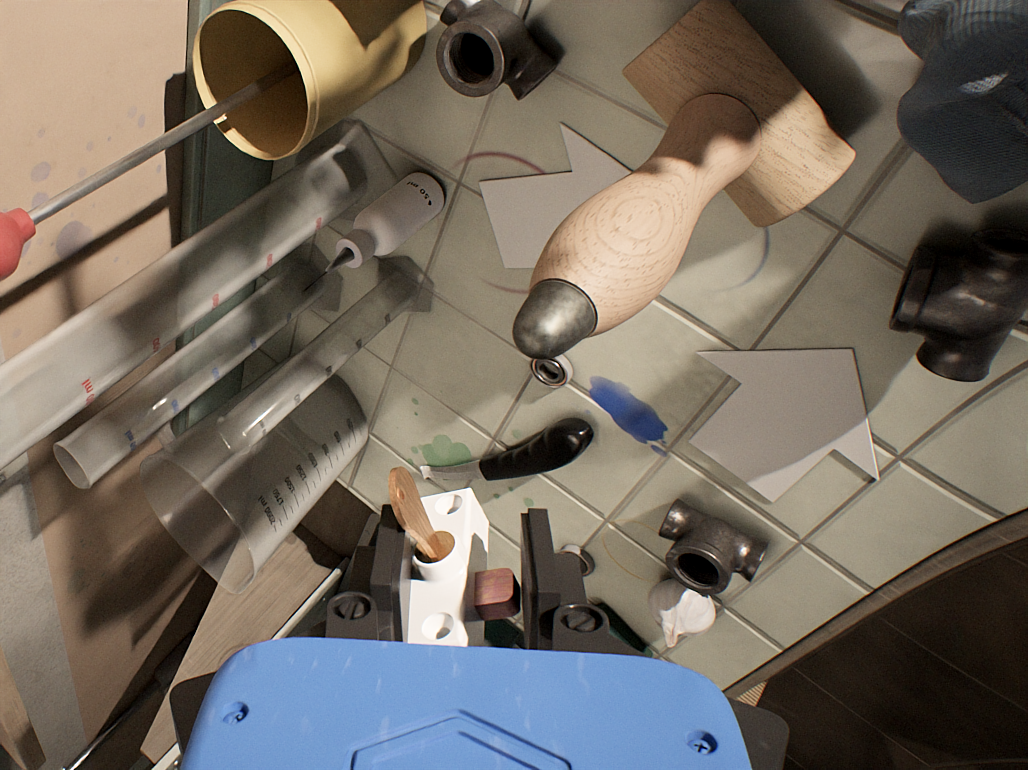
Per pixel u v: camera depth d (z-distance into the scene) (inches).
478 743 5.65
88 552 37.52
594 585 28.77
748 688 25.96
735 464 21.98
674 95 15.51
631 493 25.31
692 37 14.89
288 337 33.56
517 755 5.46
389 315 25.96
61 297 24.68
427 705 6.00
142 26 20.69
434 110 22.78
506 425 27.55
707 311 20.32
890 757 65.91
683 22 14.90
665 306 21.09
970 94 13.06
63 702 47.45
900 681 61.19
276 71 20.46
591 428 24.59
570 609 7.66
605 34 18.43
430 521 10.20
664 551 25.60
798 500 21.16
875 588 20.72
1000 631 53.93
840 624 22.06
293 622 42.72
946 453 17.63
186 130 18.82
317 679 6.41
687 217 12.75
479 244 24.22
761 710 6.45
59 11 18.43
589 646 7.12
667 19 17.28
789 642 23.78
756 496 22.09
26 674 40.44
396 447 32.51
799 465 20.55
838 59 15.23
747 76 14.74
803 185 14.74
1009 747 58.68
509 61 18.60
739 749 5.30
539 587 7.80
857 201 16.37
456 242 24.77
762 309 19.24
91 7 19.07
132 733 65.48
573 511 27.53
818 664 66.10
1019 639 53.51
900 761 65.46
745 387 20.57
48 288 23.95
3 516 29.69
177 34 21.85
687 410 22.28
